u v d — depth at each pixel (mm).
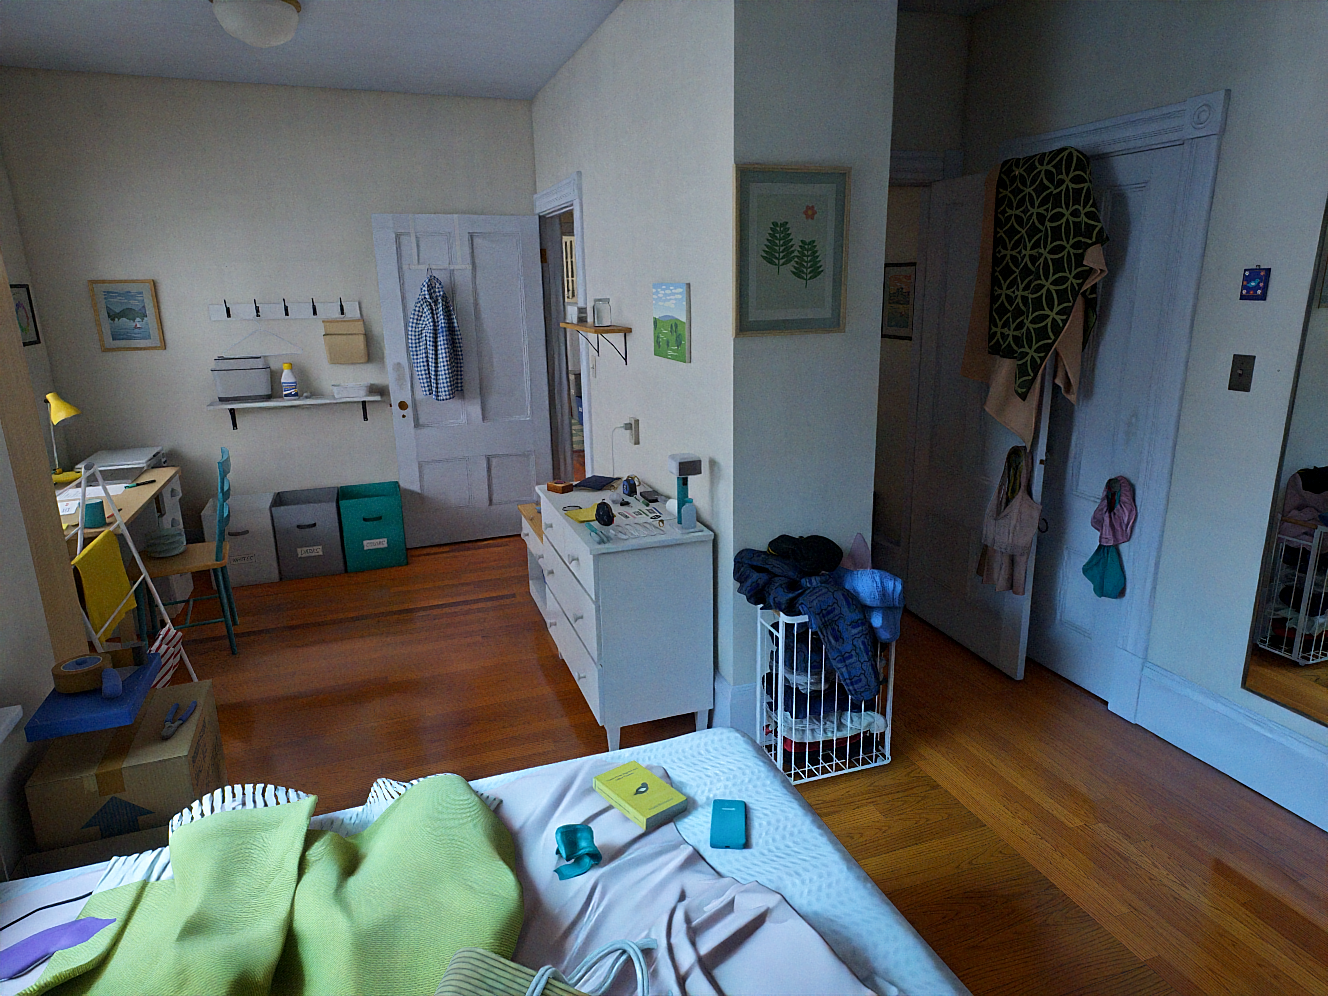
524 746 3040
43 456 2316
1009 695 3345
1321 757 2519
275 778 2881
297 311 4853
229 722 3256
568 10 3381
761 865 1514
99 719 1877
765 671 2799
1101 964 2058
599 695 2882
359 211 4859
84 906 1434
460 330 5103
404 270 4918
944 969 1286
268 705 3379
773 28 2433
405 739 3104
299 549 4776
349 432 5121
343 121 4727
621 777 1729
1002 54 3435
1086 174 2889
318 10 3350
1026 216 3078
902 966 1288
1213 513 2767
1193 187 2702
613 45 3442
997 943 2122
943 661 3644
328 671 3660
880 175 2658
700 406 2937
